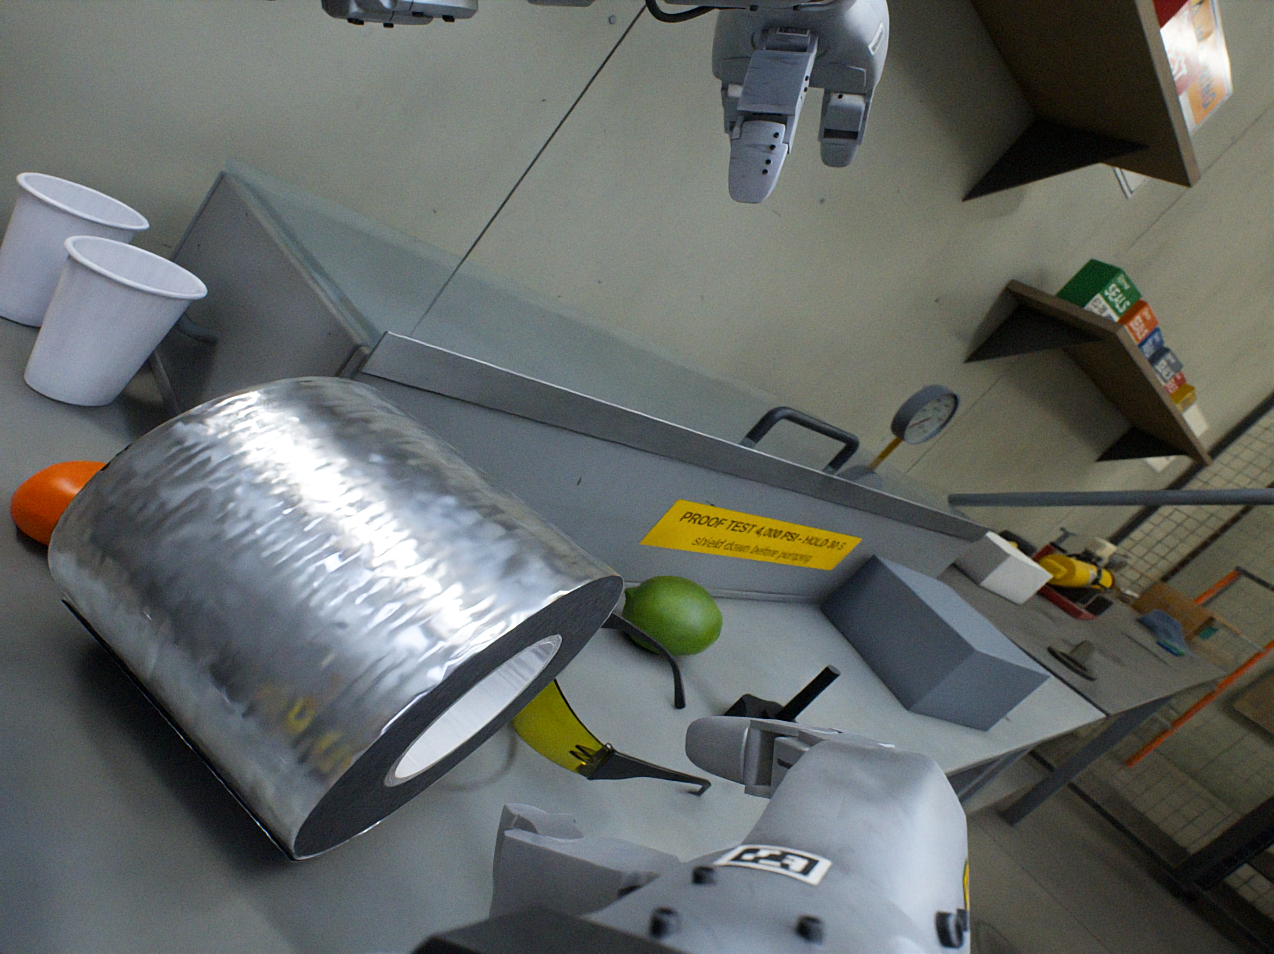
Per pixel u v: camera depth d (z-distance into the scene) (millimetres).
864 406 1422
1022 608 1488
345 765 211
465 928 90
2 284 479
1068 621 1640
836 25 352
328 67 624
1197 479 3231
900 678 714
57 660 288
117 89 564
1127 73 880
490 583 239
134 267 458
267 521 241
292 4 584
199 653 231
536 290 874
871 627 765
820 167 972
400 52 643
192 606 234
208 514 243
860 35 363
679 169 865
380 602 228
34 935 209
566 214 828
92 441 421
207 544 239
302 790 216
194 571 237
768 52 354
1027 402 1794
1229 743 4209
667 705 487
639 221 884
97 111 566
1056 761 3034
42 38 525
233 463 253
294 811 219
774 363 1194
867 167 1015
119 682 294
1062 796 2993
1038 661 1161
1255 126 1480
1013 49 971
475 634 225
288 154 651
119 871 235
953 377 1526
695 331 1054
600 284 915
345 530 242
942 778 181
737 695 548
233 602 231
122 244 449
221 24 570
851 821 151
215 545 238
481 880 299
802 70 349
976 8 926
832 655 720
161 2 544
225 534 240
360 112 658
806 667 661
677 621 509
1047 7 843
